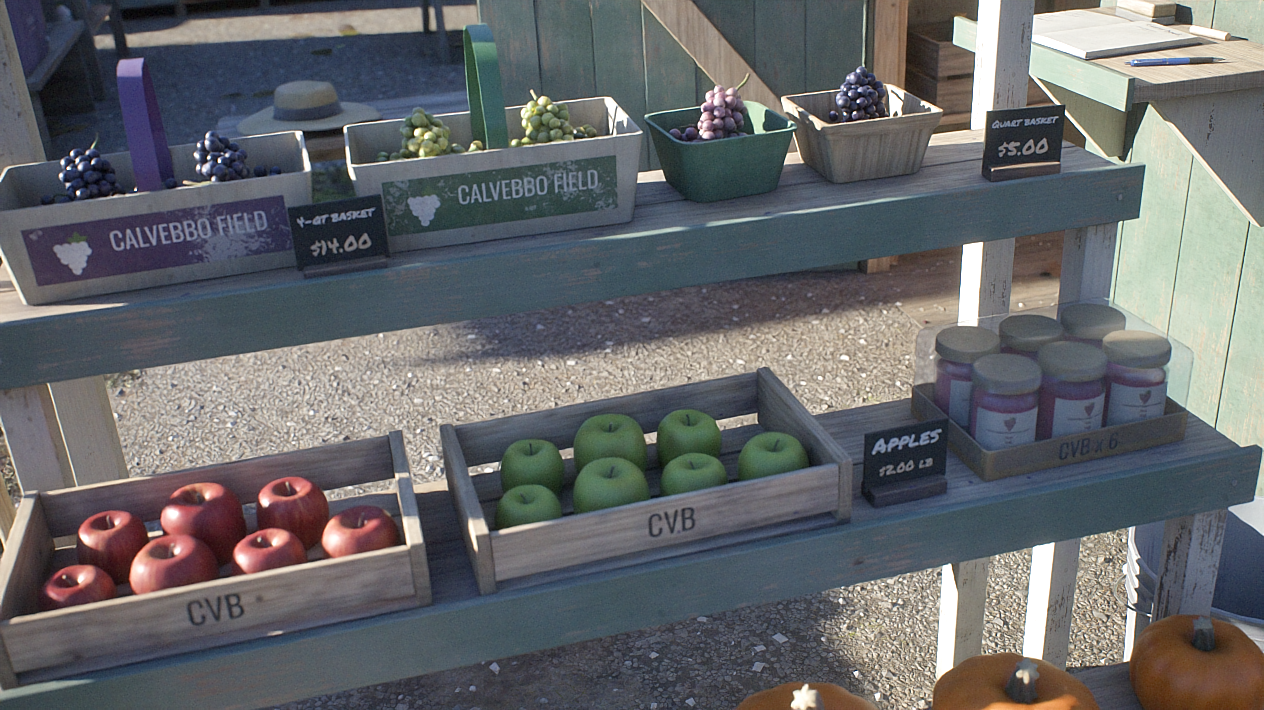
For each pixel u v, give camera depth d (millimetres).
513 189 1293
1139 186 1398
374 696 2064
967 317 1734
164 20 7914
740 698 2013
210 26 7643
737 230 1294
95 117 5723
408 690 2073
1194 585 1363
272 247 1261
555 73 3320
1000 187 1353
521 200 1301
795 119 1465
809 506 1190
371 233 1240
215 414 3004
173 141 5276
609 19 3257
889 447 1229
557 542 1126
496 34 3280
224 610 1072
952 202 1345
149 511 1242
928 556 1221
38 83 4610
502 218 1307
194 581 1095
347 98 5801
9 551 1116
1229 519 1828
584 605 1140
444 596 1147
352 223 1230
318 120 3515
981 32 1580
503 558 1117
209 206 1221
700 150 1347
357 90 5933
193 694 1074
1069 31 2006
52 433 1229
